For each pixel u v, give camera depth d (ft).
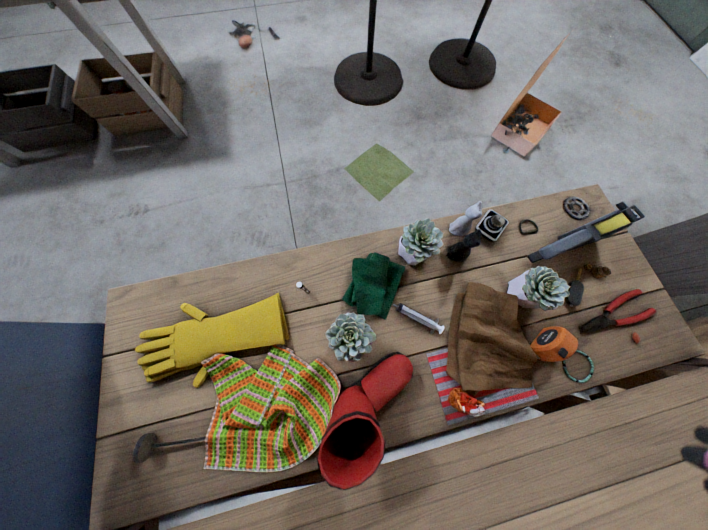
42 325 1.448
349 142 4.873
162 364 1.574
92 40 3.171
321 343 1.722
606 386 3.189
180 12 6.036
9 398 1.249
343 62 5.424
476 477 1.152
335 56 5.639
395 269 1.869
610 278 1.908
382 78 5.289
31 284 3.887
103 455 1.499
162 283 1.836
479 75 5.368
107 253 4.069
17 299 3.811
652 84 5.527
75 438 1.485
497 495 1.020
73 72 5.343
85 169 4.573
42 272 3.950
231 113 5.055
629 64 5.722
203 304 1.793
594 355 1.728
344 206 4.420
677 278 2.222
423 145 4.881
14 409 1.258
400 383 1.506
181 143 4.796
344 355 1.427
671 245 2.213
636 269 1.934
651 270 1.934
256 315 1.694
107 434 1.533
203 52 5.607
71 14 2.913
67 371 1.520
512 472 1.127
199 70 5.426
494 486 1.072
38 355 1.400
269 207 4.388
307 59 5.593
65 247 4.089
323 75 5.442
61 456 1.402
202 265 4.032
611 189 4.630
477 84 5.337
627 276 1.915
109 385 1.618
